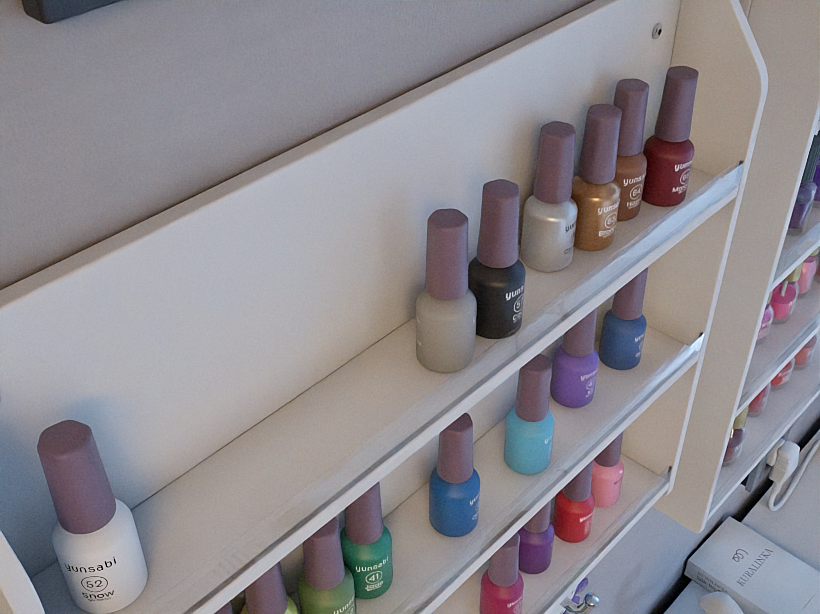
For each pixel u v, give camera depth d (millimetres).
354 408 435
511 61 455
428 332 440
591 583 947
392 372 453
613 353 638
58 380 336
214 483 401
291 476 404
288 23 360
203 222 355
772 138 655
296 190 384
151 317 356
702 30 551
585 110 525
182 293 362
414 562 528
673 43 568
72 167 318
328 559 455
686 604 1175
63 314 326
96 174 326
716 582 1171
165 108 336
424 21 416
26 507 350
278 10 354
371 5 388
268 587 439
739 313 741
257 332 403
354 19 385
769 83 639
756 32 629
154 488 397
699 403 812
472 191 477
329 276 422
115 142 327
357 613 503
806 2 598
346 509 480
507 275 451
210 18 334
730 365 770
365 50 397
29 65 293
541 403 546
